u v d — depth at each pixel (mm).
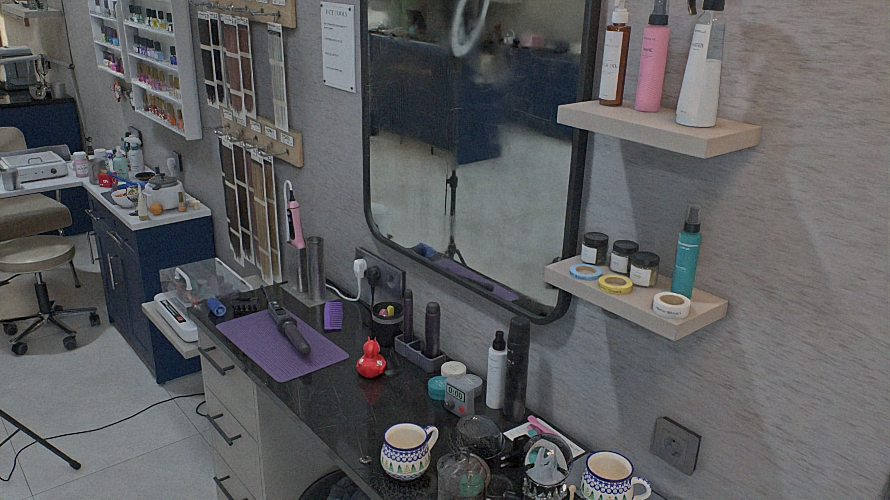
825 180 1072
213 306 2091
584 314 1518
